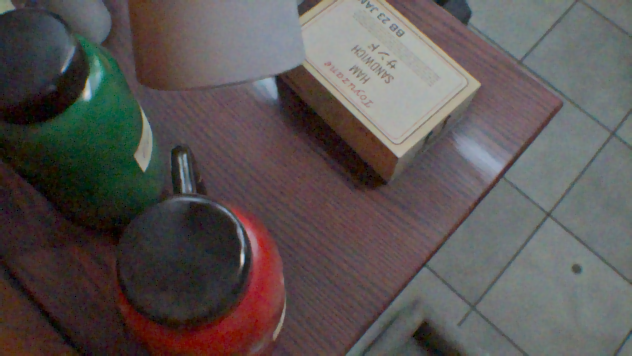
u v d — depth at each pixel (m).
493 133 0.519
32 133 0.330
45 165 0.345
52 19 0.326
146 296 0.270
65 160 0.347
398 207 0.489
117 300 0.309
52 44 0.320
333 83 0.468
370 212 0.487
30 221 0.473
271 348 0.405
